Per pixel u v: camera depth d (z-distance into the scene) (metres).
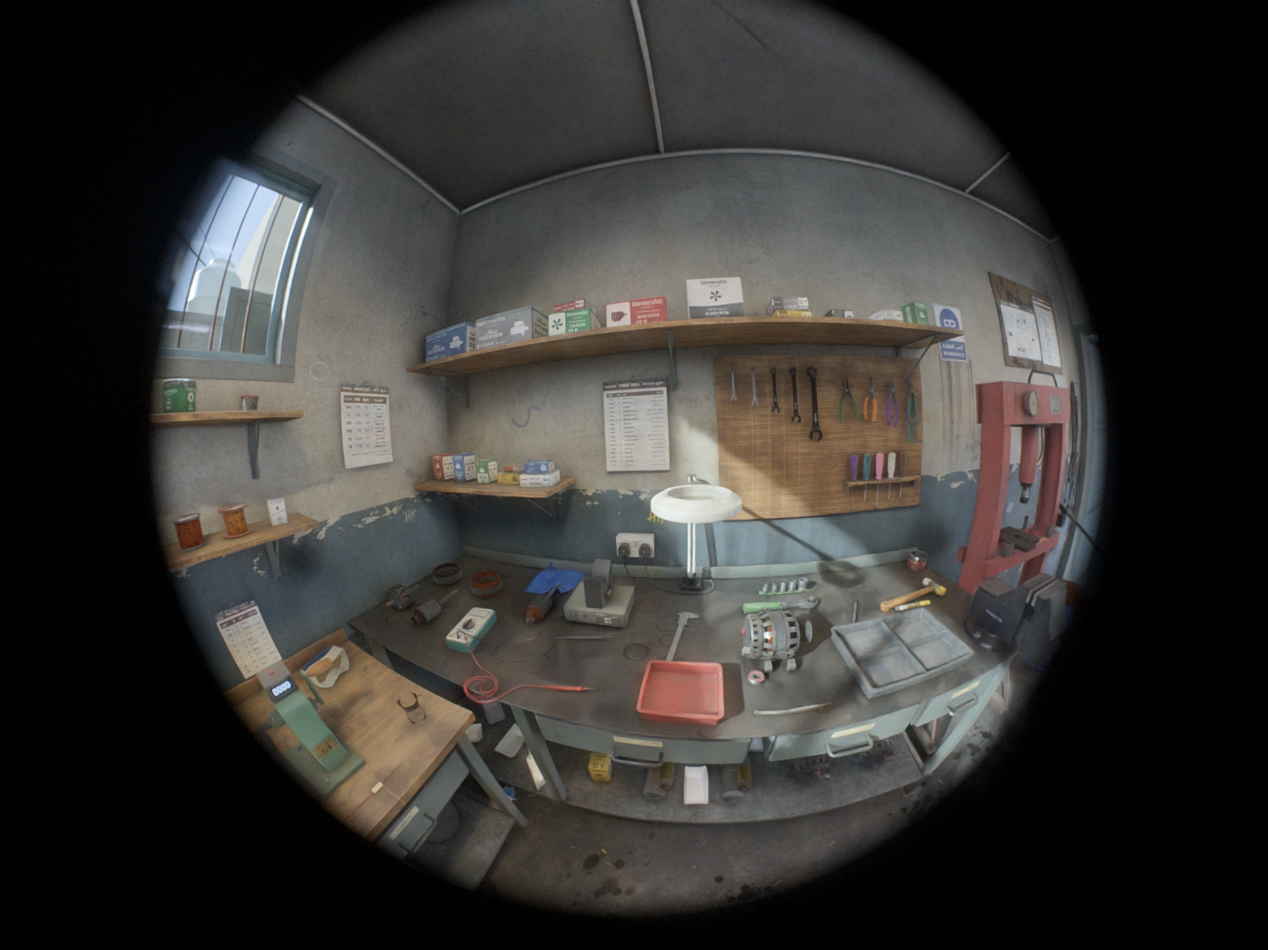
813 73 0.417
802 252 0.896
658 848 0.410
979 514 0.593
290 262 0.481
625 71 0.541
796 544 0.981
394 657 0.769
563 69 0.511
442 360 0.941
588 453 1.122
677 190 0.972
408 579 0.944
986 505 0.564
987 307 0.688
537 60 0.455
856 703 0.366
